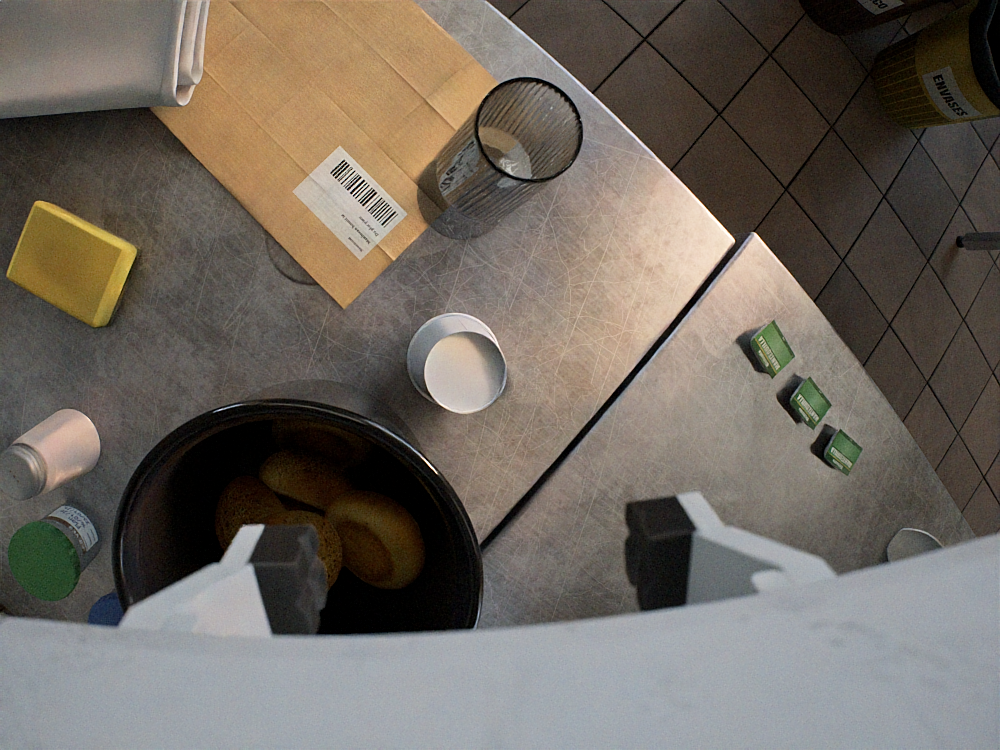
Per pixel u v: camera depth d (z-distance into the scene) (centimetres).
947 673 5.6
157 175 46.6
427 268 51.0
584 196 52.3
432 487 32.1
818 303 156.6
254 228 48.5
